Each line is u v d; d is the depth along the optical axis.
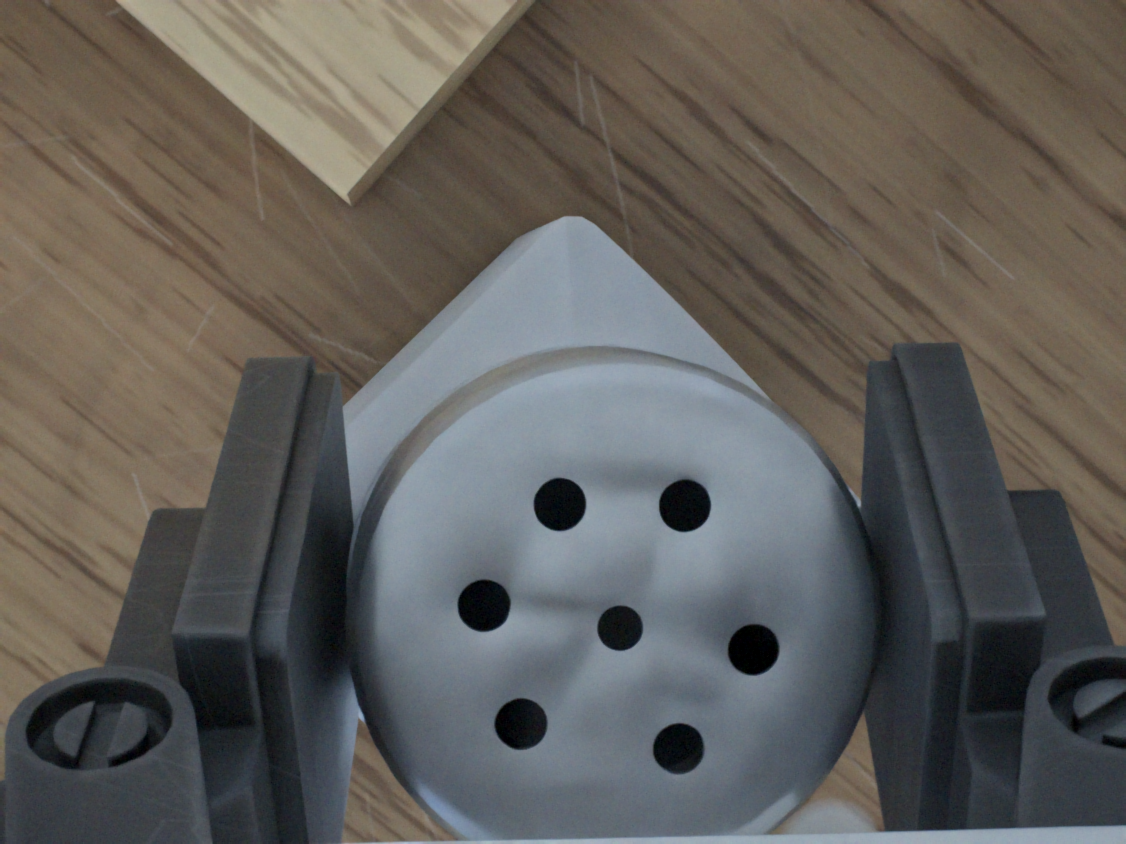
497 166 0.249
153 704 0.137
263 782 0.141
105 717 0.136
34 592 0.247
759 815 0.157
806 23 0.250
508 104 0.248
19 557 0.247
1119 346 0.255
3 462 0.246
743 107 0.250
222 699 0.139
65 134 0.244
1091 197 0.254
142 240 0.246
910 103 0.252
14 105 0.244
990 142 0.253
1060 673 0.135
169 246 0.246
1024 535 0.158
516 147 0.249
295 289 0.248
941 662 0.139
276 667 0.140
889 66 0.251
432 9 0.211
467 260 0.249
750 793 0.157
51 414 0.246
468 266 0.249
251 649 0.138
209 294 0.247
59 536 0.247
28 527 0.247
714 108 0.250
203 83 0.245
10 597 0.247
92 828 0.124
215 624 0.138
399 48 0.211
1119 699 0.133
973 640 0.136
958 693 0.140
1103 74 0.253
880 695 0.166
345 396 0.249
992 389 0.255
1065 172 0.254
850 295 0.253
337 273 0.248
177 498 0.248
